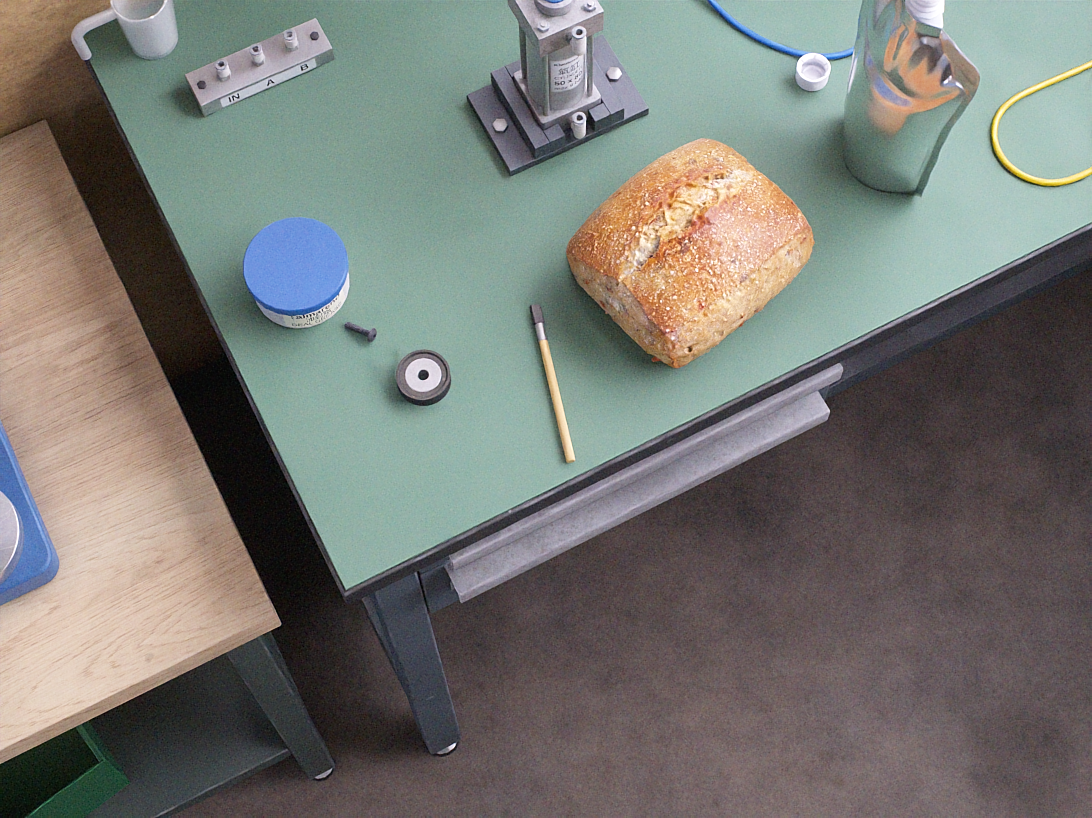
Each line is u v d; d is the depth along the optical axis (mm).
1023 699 2408
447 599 1836
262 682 1923
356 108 1779
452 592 1825
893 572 2478
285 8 1826
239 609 1697
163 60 1803
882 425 2562
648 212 1619
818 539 2498
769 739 2391
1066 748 2382
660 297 1608
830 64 1793
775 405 1704
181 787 2174
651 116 1772
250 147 1764
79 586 1708
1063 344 2608
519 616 2459
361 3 1827
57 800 2059
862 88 1644
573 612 2461
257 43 1786
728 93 1782
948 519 2507
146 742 2196
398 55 1803
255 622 1692
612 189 1741
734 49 1801
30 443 1765
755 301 1637
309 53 1781
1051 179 1740
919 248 1713
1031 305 2632
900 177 1702
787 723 2399
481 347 1678
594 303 1694
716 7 1813
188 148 1764
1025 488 2523
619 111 1742
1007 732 2391
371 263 1713
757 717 2402
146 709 2212
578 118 1726
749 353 1673
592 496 1671
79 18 1816
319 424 1650
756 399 1675
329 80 1792
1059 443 2549
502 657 2438
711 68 1793
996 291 2447
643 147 1759
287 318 1668
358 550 1603
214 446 2560
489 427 1647
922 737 2390
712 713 2405
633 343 1678
